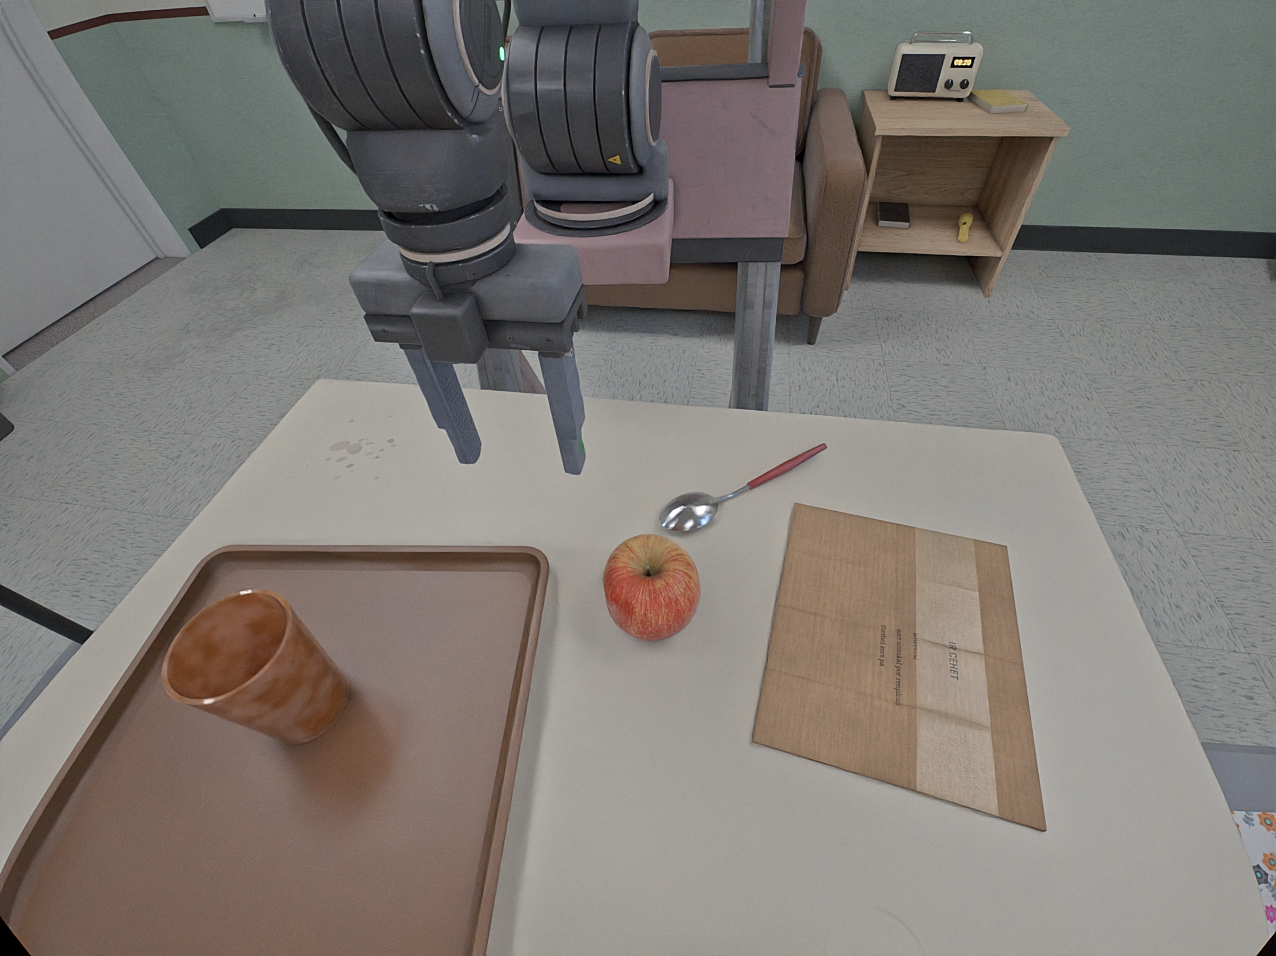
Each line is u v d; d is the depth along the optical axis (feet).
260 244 8.941
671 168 2.088
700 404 5.673
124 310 7.698
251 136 8.259
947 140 6.727
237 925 1.066
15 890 1.092
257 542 1.726
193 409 6.076
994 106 5.689
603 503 1.763
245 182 8.831
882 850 1.107
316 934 1.052
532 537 1.687
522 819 1.178
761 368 2.562
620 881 1.095
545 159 1.710
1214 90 5.974
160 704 1.375
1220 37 5.650
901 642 1.387
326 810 1.196
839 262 5.299
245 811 1.202
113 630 1.539
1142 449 4.947
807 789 1.188
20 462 5.633
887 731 1.247
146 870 1.135
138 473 5.426
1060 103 6.307
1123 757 1.195
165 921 1.075
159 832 1.182
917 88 6.041
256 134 8.224
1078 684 1.304
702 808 1.175
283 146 8.288
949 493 1.715
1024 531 1.605
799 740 1.245
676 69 1.922
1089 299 6.612
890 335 6.312
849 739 1.240
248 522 1.784
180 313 7.550
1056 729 1.240
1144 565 4.157
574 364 1.242
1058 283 6.887
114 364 6.778
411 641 1.459
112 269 8.182
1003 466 1.777
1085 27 5.804
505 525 1.723
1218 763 1.987
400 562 1.617
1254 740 3.310
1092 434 5.105
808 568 1.548
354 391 2.225
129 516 5.043
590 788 1.212
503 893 1.091
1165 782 1.158
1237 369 5.616
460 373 6.247
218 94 7.889
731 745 1.258
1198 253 7.156
